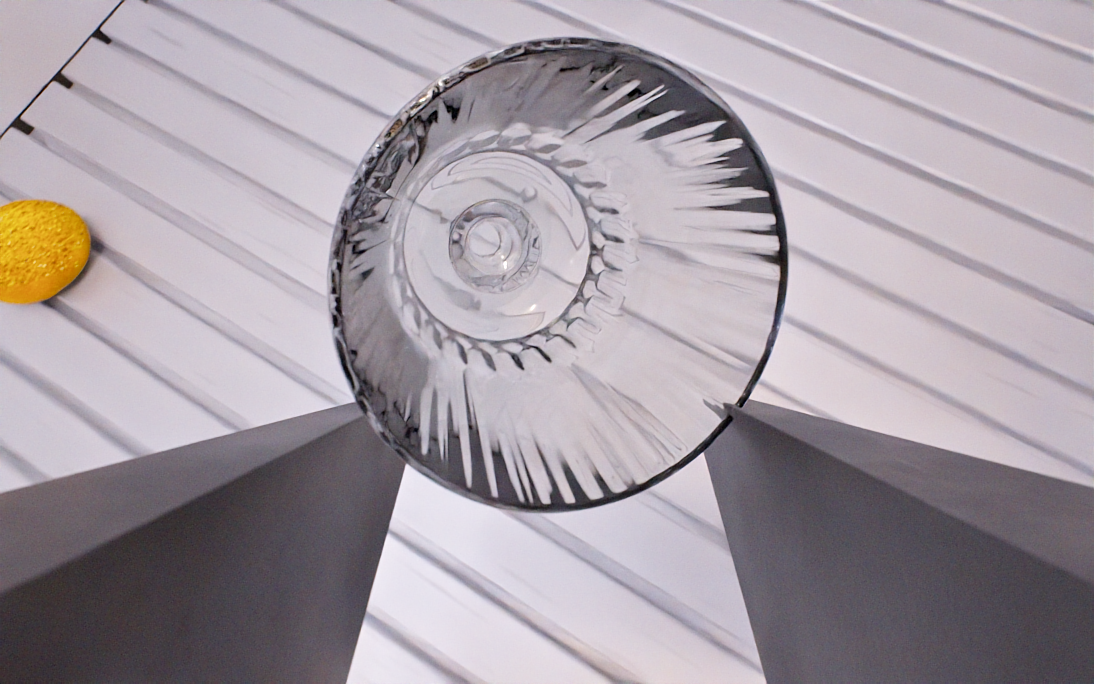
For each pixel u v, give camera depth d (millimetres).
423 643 311
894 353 326
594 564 317
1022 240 340
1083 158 351
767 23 390
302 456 64
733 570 301
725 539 317
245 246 367
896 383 334
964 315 330
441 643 300
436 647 300
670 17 395
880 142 362
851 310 334
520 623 301
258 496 55
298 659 63
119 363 351
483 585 317
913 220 347
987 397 317
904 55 377
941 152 358
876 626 51
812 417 83
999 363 322
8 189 402
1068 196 345
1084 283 331
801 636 67
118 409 343
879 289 341
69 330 359
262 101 396
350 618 79
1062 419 312
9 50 381
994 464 56
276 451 61
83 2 405
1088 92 363
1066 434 310
